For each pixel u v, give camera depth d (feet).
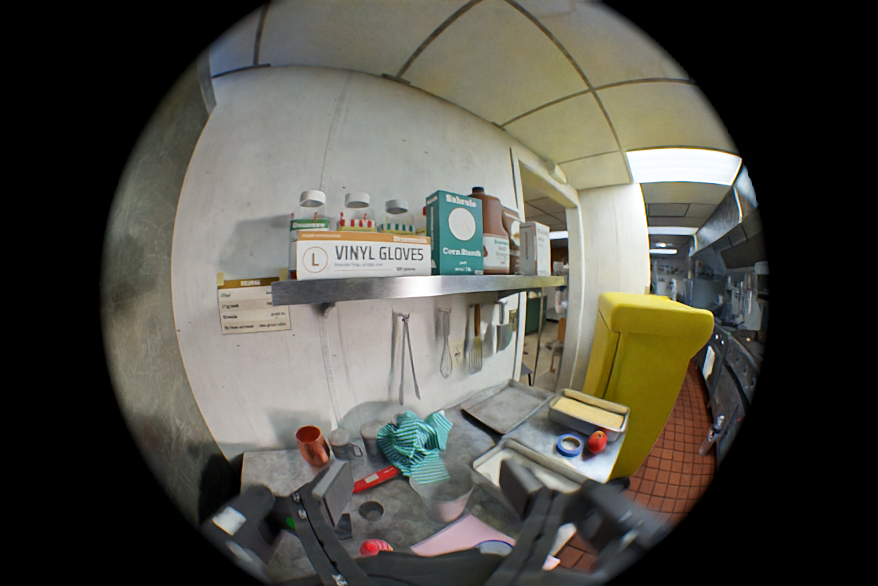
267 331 1.431
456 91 2.049
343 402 1.845
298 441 1.232
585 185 4.537
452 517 0.935
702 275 5.413
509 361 3.312
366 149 1.779
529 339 14.320
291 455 1.345
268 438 1.348
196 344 0.977
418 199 2.171
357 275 1.072
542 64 1.219
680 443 1.649
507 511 0.924
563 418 1.849
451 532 0.785
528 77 1.537
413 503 1.080
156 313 0.492
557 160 3.647
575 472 0.986
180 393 0.611
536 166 3.526
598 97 1.396
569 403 2.106
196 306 0.991
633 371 2.170
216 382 1.084
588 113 1.849
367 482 1.217
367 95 1.650
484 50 1.208
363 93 1.617
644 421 1.895
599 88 1.209
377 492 1.162
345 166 1.693
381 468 1.455
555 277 2.254
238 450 1.094
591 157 3.108
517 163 3.127
